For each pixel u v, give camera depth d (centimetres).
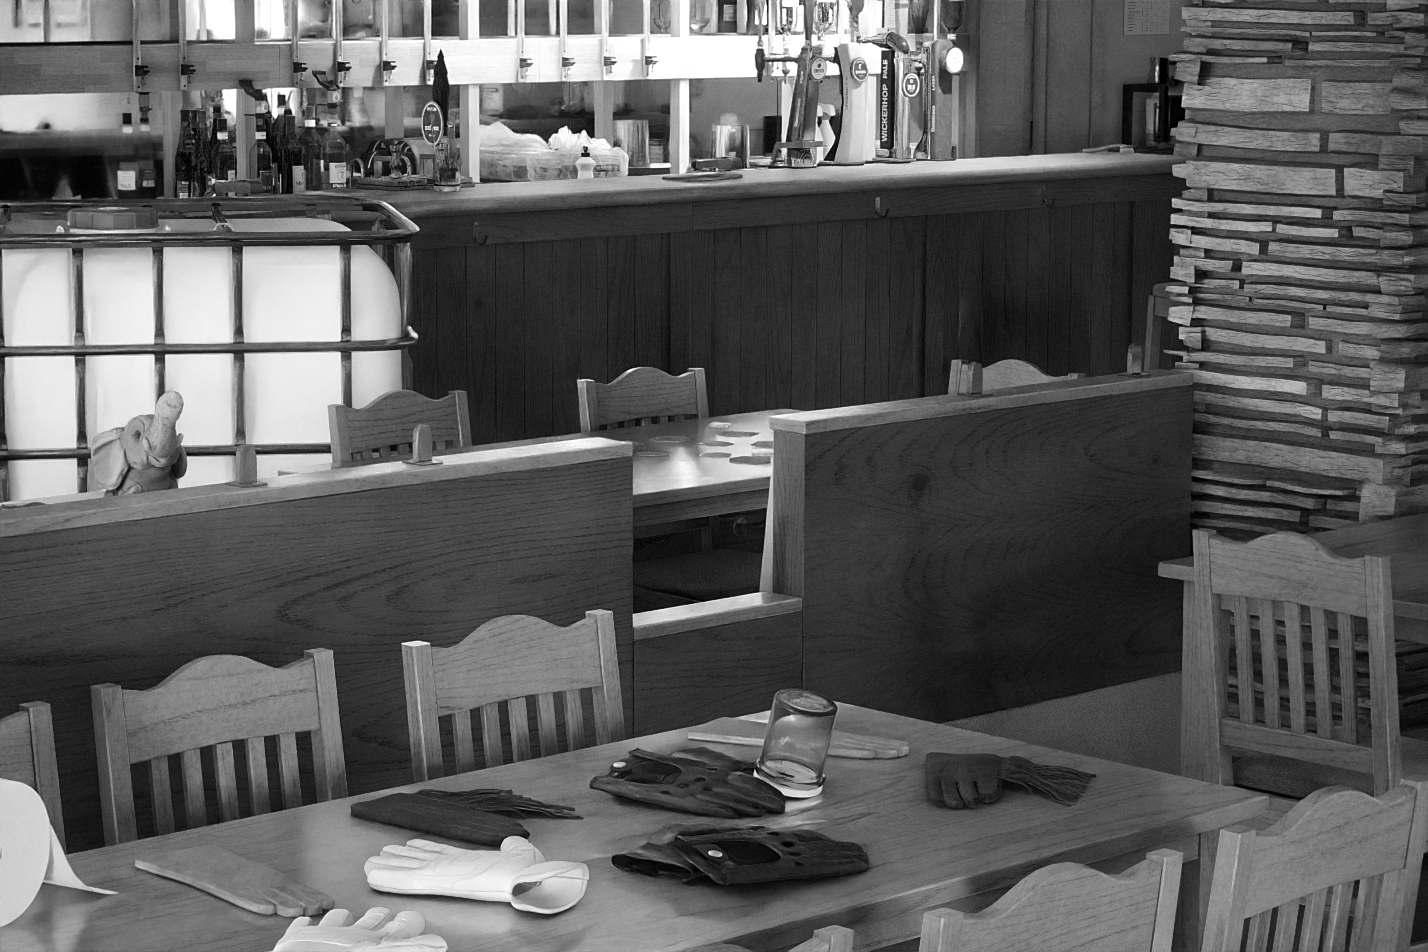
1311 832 362.7
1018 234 1084.9
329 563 521.3
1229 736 549.7
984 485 624.9
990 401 623.4
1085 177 1091.1
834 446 596.1
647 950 345.5
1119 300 1123.6
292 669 440.8
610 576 562.4
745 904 362.6
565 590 555.8
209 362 700.0
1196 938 411.1
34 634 485.8
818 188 1005.5
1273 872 359.4
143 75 1040.2
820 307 1026.0
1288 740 541.3
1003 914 327.5
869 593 606.6
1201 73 664.5
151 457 582.4
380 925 346.0
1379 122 635.9
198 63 1058.8
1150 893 343.1
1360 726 650.1
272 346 698.5
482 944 347.3
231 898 361.2
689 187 970.7
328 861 379.2
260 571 512.4
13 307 691.3
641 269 973.4
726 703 584.6
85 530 489.8
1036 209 1089.6
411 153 1140.7
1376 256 634.7
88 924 353.9
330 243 698.2
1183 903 412.0
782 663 593.1
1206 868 409.9
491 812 401.6
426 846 375.4
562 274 952.8
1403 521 617.4
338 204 798.0
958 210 1061.3
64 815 492.8
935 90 1099.5
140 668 499.1
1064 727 648.7
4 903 353.0
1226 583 542.4
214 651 508.1
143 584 497.9
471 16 1134.3
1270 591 536.5
